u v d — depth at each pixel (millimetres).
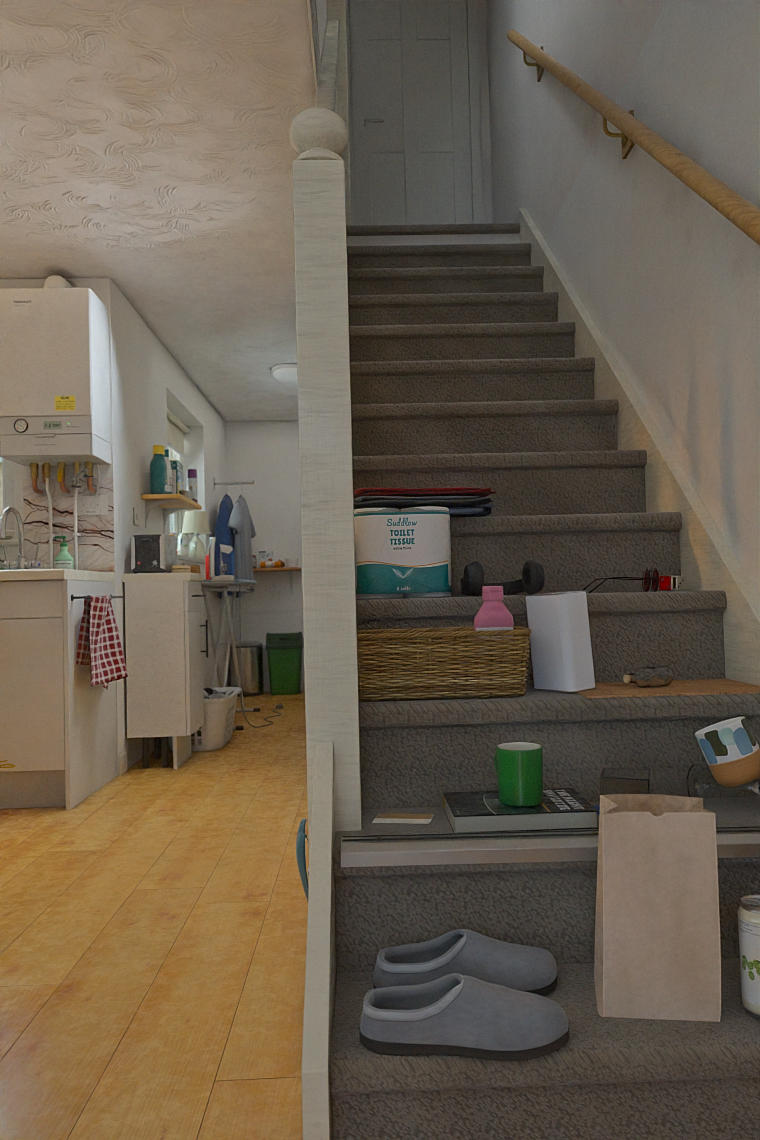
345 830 1377
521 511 2220
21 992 1660
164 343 4730
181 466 4652
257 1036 1466
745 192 1695
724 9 1774
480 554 1986
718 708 1517
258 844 2598
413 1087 1038
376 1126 1055
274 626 6811
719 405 1837
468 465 2200
